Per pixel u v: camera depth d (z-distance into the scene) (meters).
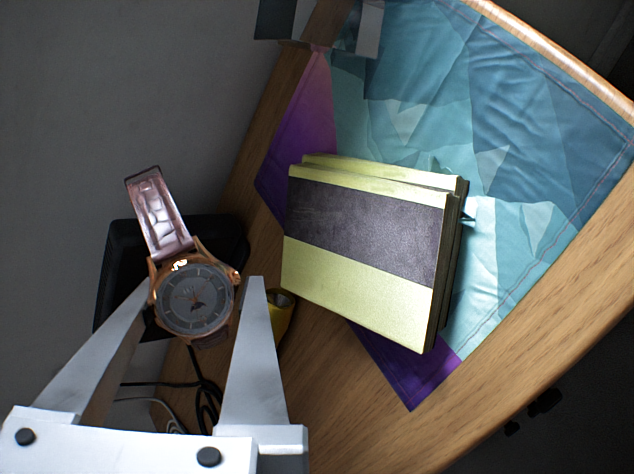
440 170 0.340
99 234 0.527
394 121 0.370
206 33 0.422
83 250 0.529
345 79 0.407
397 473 0.393
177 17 0.394
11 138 0.379
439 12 0.325
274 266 0.508
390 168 0.355
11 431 0.106
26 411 0.130
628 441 0.897
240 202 0.551
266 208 0.512
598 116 0.247
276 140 0.489
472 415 0.332
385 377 0.397
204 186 0.568
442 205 0.300
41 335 0.585
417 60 0.346
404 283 0.330
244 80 0.488
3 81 0.337
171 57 0.421
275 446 0.126
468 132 0.320
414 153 0.358
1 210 0.424
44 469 0.096
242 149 0.540
